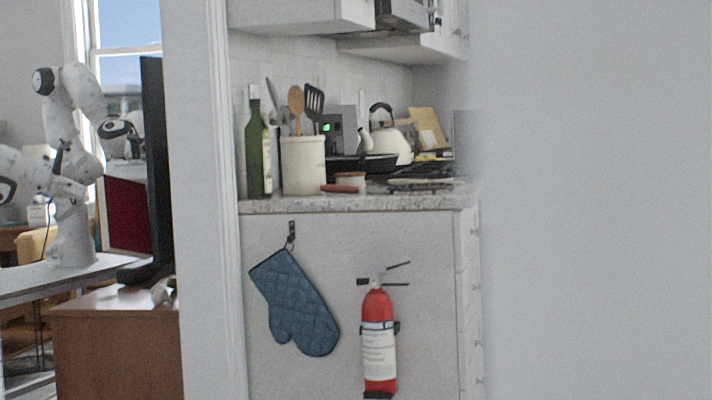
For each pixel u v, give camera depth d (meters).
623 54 0.189
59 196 2.898
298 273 2.439
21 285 3.006
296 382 2.509
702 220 0.154
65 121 3.389
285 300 2.455
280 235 2.480
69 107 3.416
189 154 2.433
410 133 4.229
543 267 0.220
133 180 3.069
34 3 5.598
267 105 2.789
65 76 3.282
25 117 5.685
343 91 3.654
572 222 0.207
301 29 2.623
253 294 2.514
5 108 5.712
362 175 2.666
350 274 2.444
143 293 2.962
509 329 0.238
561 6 0.205
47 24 5.590
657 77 0.162
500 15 0.231
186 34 2.404
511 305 0.236
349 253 2.439
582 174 0.206
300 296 2.442
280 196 2.587
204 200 2.436
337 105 3.305
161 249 2.906
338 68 3.589
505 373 0.242
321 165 2.583
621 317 0.196
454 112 3.559
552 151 0.213
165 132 2.954
